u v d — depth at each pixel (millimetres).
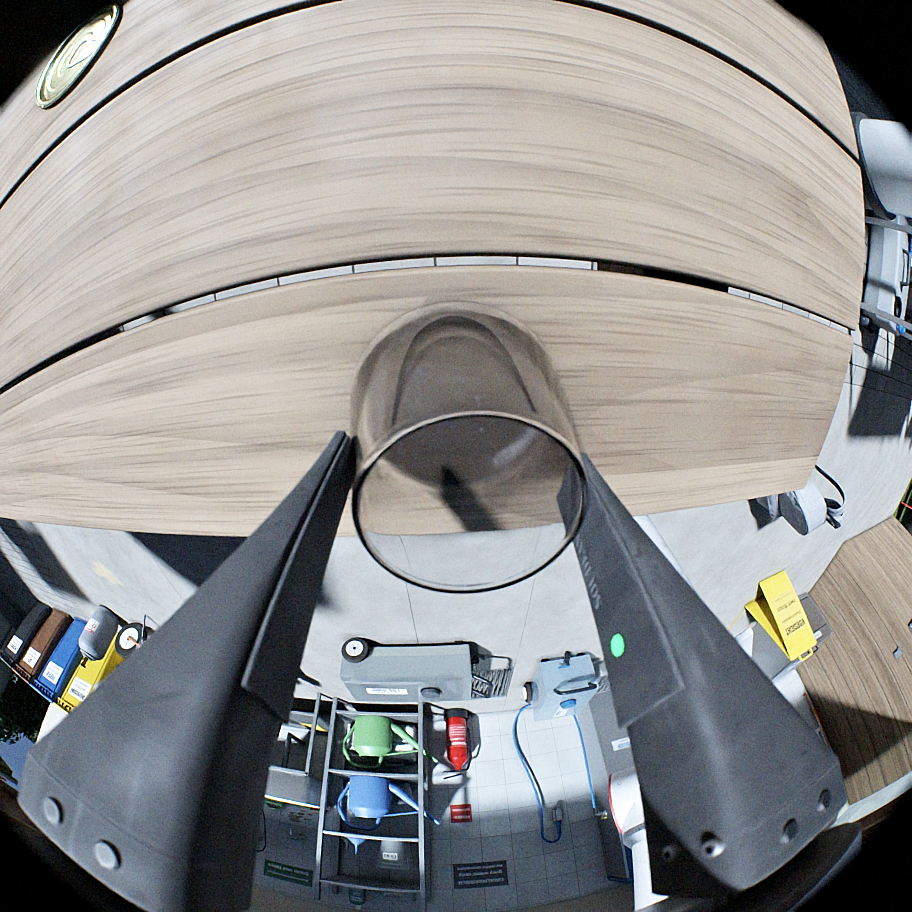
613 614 72
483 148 98
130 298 114
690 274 122
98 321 116
